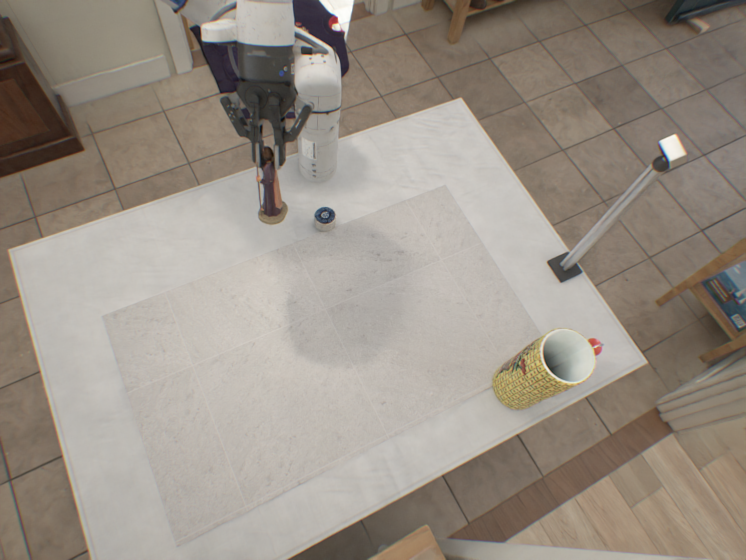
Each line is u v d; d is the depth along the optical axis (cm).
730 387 161.3
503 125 245.6
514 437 186.4
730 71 274.4
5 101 186.0
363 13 268.0
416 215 127.3
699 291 194.4
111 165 218.2
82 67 217.0
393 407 107.7
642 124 253.5
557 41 272.1
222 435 102.6
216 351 109.3
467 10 249.0
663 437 191.0
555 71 263.1
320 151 118.6
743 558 176.4
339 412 106.4
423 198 129.5
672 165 86.2
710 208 236.2
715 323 212.3
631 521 178.2
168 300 113.0
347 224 124.6
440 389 110.1
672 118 256.8
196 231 120.6
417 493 176.0
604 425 191.2
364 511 99.4
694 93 265.4
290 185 128.0
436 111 141.7
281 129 75.6
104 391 104.3
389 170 132.4
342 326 114.0
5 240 200.3
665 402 191.5
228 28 68.4
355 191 128.9
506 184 133.7
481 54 263.4
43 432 173.7
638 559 60.9
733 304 192.8
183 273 116.1
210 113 233.6
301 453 102.5
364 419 106.2
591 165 240.4
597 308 121.5
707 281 195.9
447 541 150.8
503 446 184.8
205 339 110.2
